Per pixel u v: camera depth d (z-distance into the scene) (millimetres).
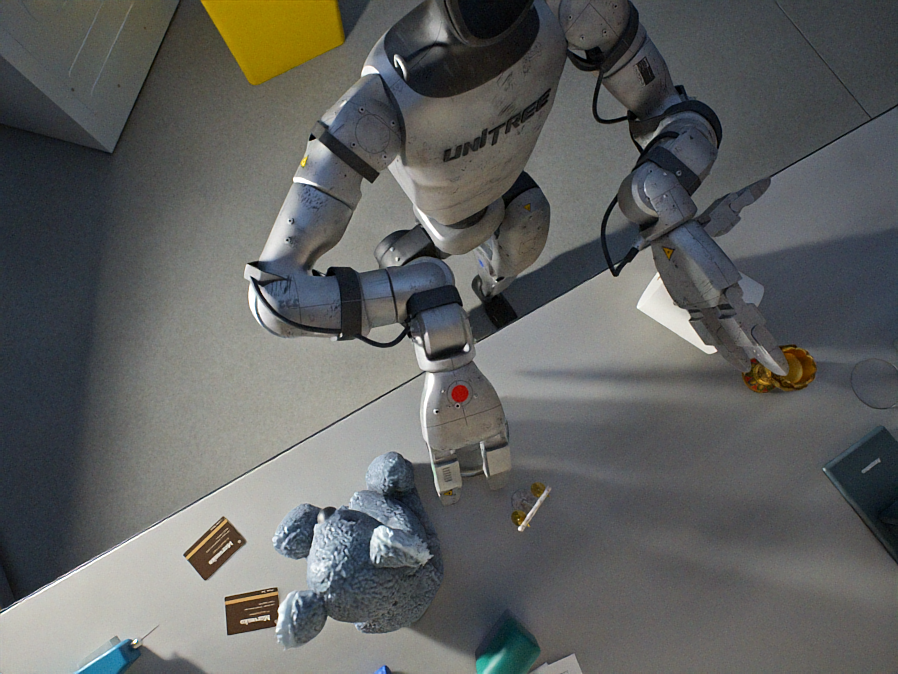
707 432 696
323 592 489
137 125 1790
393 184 1747
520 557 665
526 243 1040
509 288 1674
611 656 643
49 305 1663
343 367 1623
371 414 701
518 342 721
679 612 653
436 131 566
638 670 640
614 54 600
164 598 656
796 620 651
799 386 636
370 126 539
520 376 712
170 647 645
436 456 598
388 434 696
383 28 1867
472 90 552
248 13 1561
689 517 675
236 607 653
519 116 602
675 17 1875
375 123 541
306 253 545
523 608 653
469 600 655
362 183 1748
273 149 1773
